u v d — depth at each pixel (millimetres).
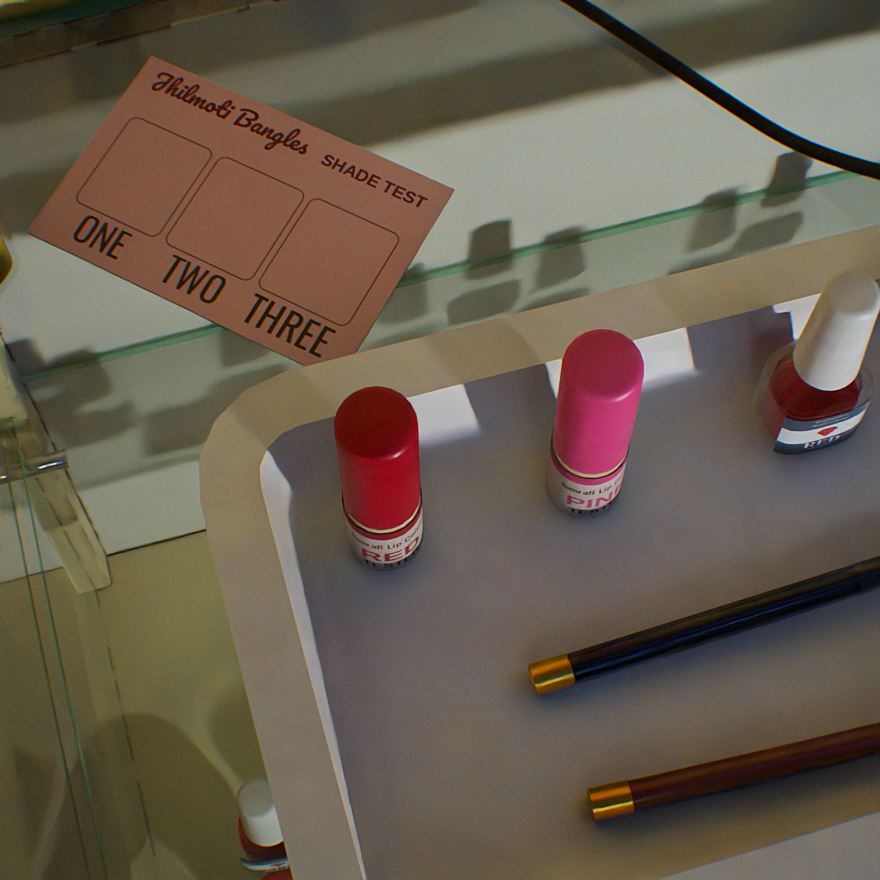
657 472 487
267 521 460
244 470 466
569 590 473
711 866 425
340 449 413
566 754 456
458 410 482
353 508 441
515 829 448
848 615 470
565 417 433
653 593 473
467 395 479
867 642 467
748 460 488
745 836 442
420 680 463
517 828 448
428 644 467
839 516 482
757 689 462
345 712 456
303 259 515
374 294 510
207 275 513
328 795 432
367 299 510
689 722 459
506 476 486
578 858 445
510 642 468
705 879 423
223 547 457
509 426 489
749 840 439
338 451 418
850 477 486
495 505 483
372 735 457
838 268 490
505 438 489
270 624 449
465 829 448
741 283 488
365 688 463
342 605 472
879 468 487
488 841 447
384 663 465
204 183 525
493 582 474
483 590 473
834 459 488
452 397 478
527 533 480
